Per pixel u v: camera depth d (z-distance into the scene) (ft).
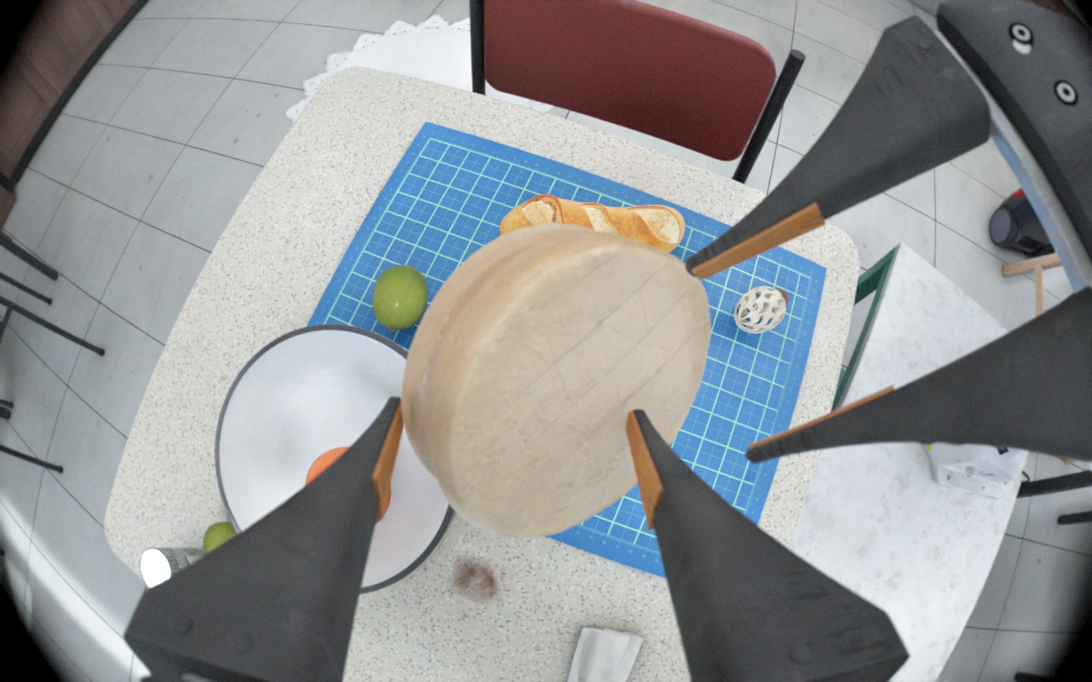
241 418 1.481
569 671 1.432
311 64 5.200
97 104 5.202
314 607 0.263
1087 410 0.243
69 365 4.078
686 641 0.319
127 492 1.526
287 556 0.294
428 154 1.945
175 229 4.558
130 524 1.489
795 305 1.796
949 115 0.350
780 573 0.319
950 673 3.342
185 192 4.692
